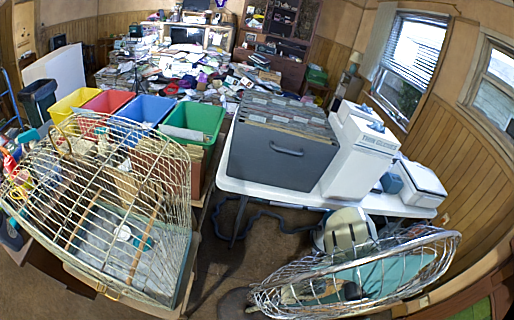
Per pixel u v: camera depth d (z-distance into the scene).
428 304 0.533
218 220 1.428
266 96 0.828
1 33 0.854
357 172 0.670
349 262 0.142
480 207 0.541
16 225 0.311
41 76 1.269
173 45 3.155
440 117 1.135
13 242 0.253
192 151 0.848
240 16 3.145
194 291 0.976
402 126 1.736
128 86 2.732
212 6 3.070
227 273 1.112
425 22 1.196
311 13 2.777
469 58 0.649
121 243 0.525
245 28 3.069
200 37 3.172
